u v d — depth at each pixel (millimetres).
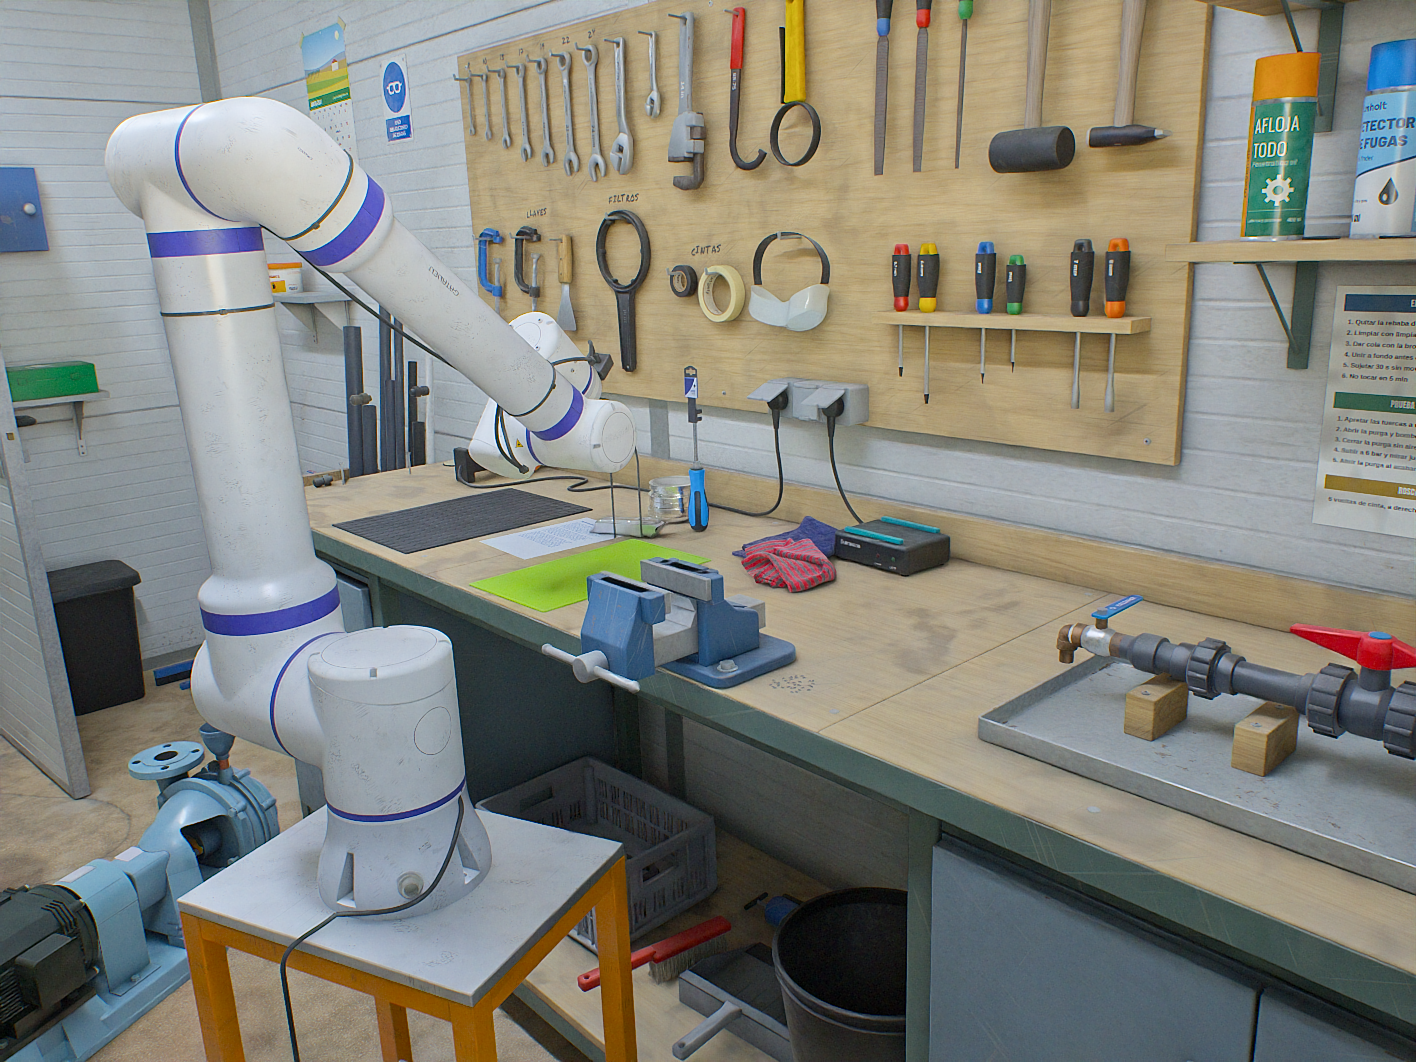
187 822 2343
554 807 2371
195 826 2408
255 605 1263
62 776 3061
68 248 3573
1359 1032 859
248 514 1254
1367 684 1007
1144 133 1412
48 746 3094
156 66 3655
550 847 1357
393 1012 1596
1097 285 1544
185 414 1234
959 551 1808
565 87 2314
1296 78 1199
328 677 1181
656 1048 1781
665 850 2062
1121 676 1318
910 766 1127
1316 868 925
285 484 1274
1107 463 1611
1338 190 1319
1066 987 1051
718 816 2486
